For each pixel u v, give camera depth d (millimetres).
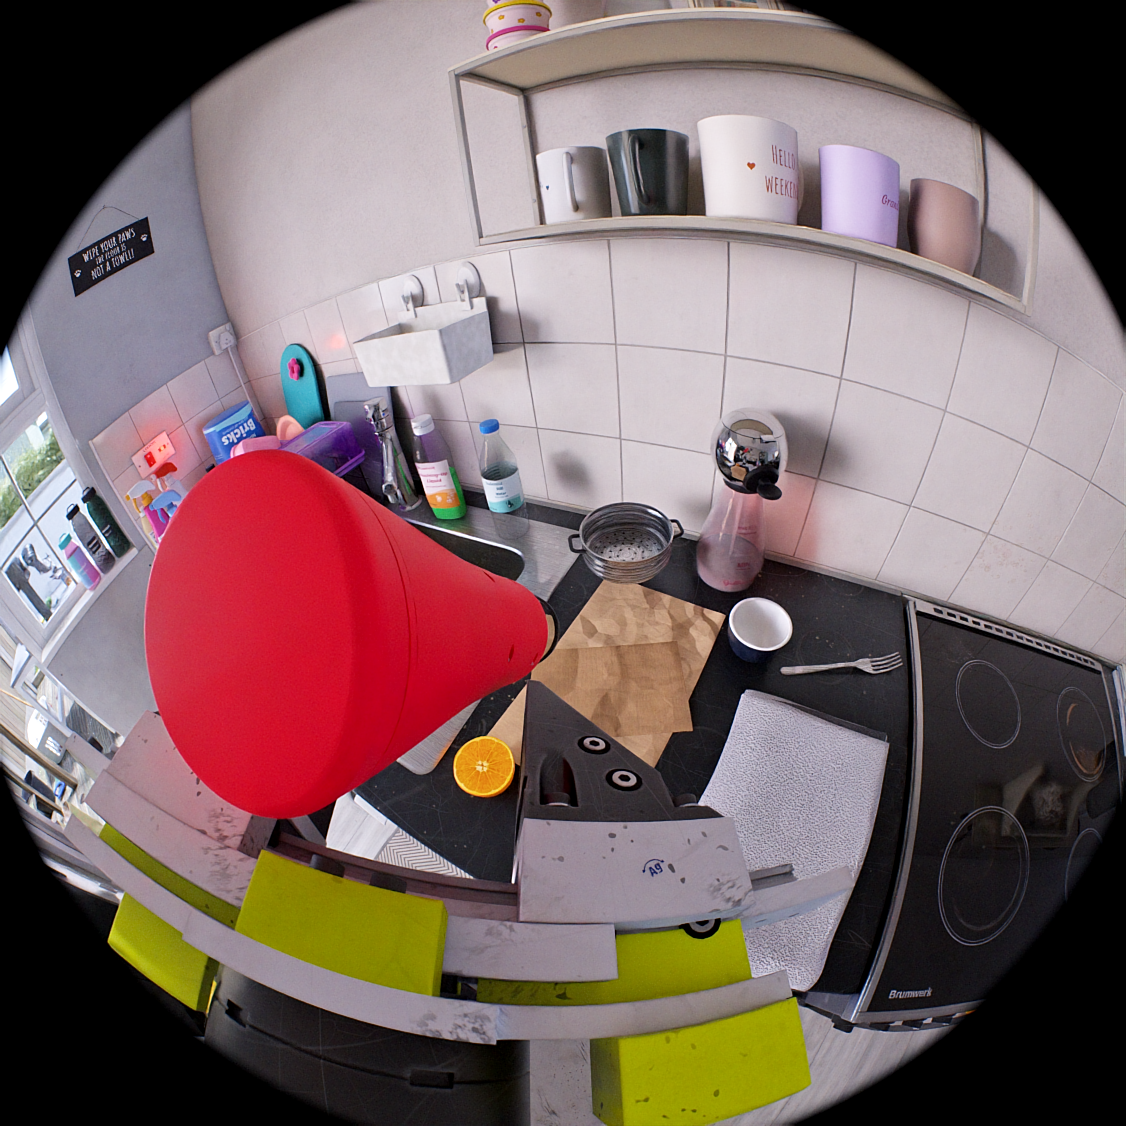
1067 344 170
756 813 348
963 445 354
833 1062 335
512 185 406
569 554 690
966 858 228
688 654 528
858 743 375
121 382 605
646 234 401
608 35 150
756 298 394
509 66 208
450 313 577
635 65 215
